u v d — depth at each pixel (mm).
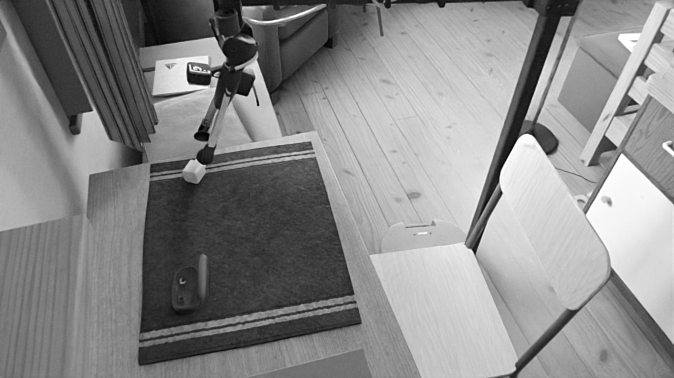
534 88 1169
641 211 1573
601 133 2136
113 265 981
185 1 2311
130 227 1051
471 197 2131
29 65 1014
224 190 1125
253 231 1042
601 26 3250
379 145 2368
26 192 871
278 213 1078
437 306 1246
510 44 3055
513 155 1132
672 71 1343
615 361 1612
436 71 2824
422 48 3001
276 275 966
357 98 2628
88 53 1010
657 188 1485
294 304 921
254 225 1054
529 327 1699
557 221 978
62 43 1080
